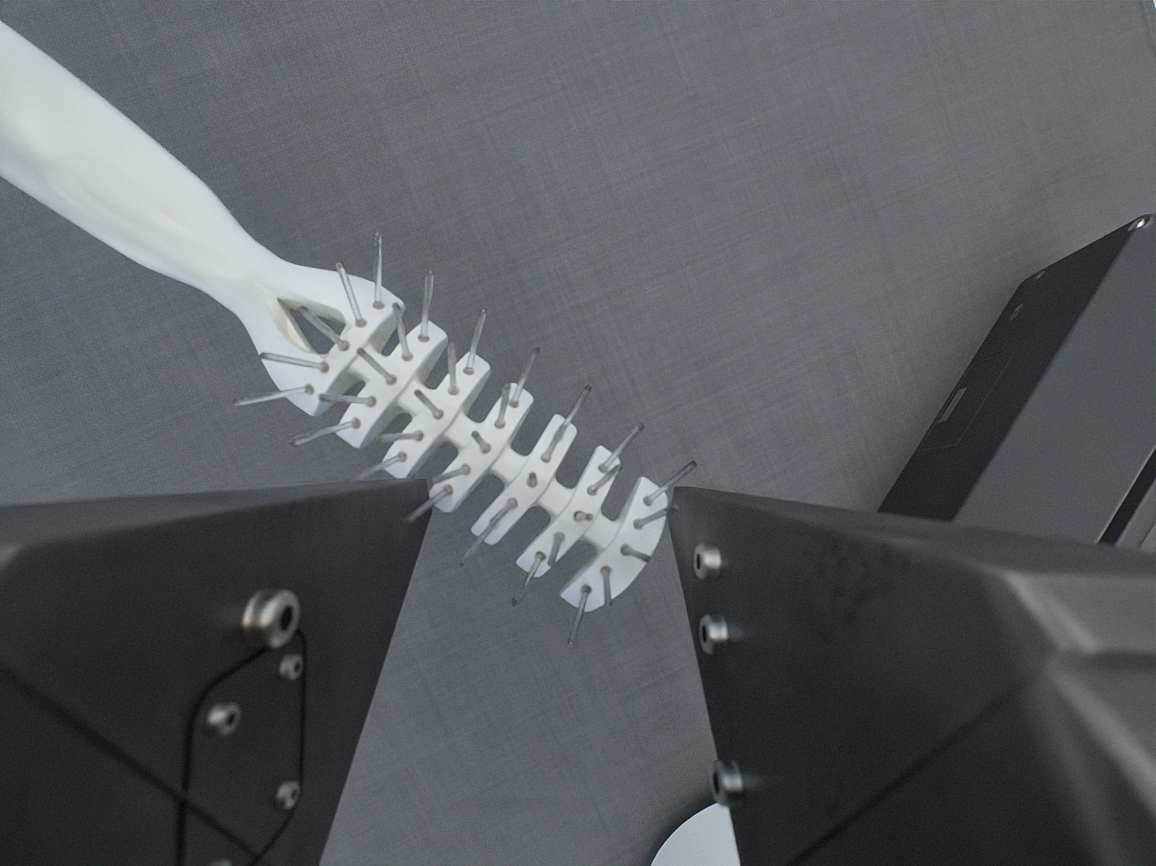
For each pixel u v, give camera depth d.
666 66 0.235
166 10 0.206
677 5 0.234
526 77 0.227
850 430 0.256
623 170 0.234
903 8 0.249
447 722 0.236
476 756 0.239
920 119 0.253
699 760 0.254
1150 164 0.272
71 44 0.202
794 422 0.252
